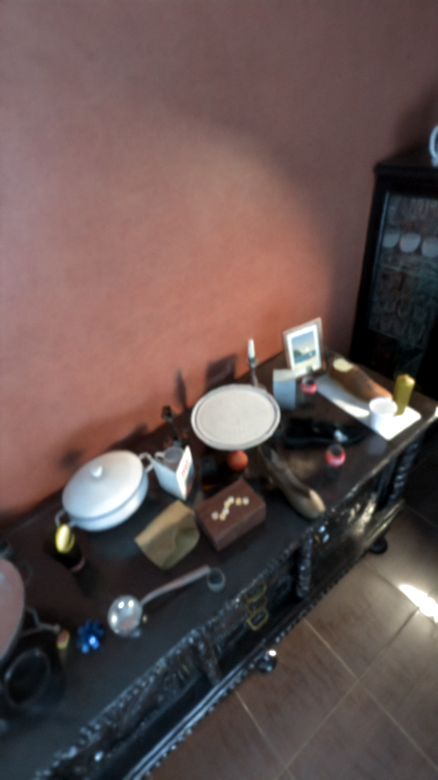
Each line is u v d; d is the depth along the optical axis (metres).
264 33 1.018
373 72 1.304
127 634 0.909
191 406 1.564
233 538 1.028
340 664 1.573
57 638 0.927
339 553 1.554
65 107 0.834
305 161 1.311
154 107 0.942
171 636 0.892
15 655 0.913
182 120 0.998
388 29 1.256
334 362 1.455
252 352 1.352
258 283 1.457
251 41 1.008
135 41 0.854
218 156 1.107
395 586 1.759
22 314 0.988
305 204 1.408
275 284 1.518
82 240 0.990
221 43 0.965
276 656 1.604
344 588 1.785
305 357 1.467
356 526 1.608
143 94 0.914
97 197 0.962
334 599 1.757
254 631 1.392
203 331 1.404
